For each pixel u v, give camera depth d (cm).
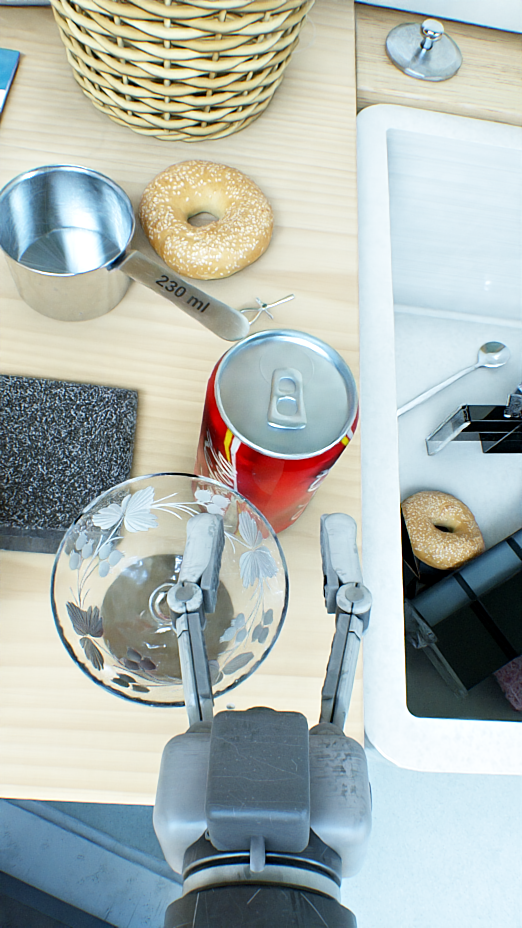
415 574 56.4
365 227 49.6
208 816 14.2
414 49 55.3
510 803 122.0
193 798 16.3
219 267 41.9
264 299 43.5
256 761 14.8
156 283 36.7
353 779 16.5
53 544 35.8
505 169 57.3
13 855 95.2
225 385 27.9
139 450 38.5
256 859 14.2
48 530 35.0
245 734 15.3
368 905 112.6
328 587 22.4
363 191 50.9
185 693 19.9
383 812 118.4
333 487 39.4
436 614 59.4
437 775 122.0
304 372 28.6
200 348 41.5
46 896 92.3
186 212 43.4
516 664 58.9
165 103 43.4
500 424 65.0
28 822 97.0
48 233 42.7
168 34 37.8
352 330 43.6
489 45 58.2
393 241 66.3
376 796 119.2
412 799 119.9
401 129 54.2
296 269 44.8
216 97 43.4
